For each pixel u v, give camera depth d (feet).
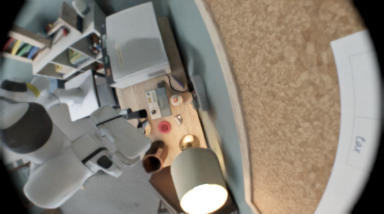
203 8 0.428
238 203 0.981
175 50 1.846
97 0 1.499
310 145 0.166
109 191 4.113
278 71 0.227
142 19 1.229
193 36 0.924
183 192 0.693
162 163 1.363
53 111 3.472
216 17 0.402
